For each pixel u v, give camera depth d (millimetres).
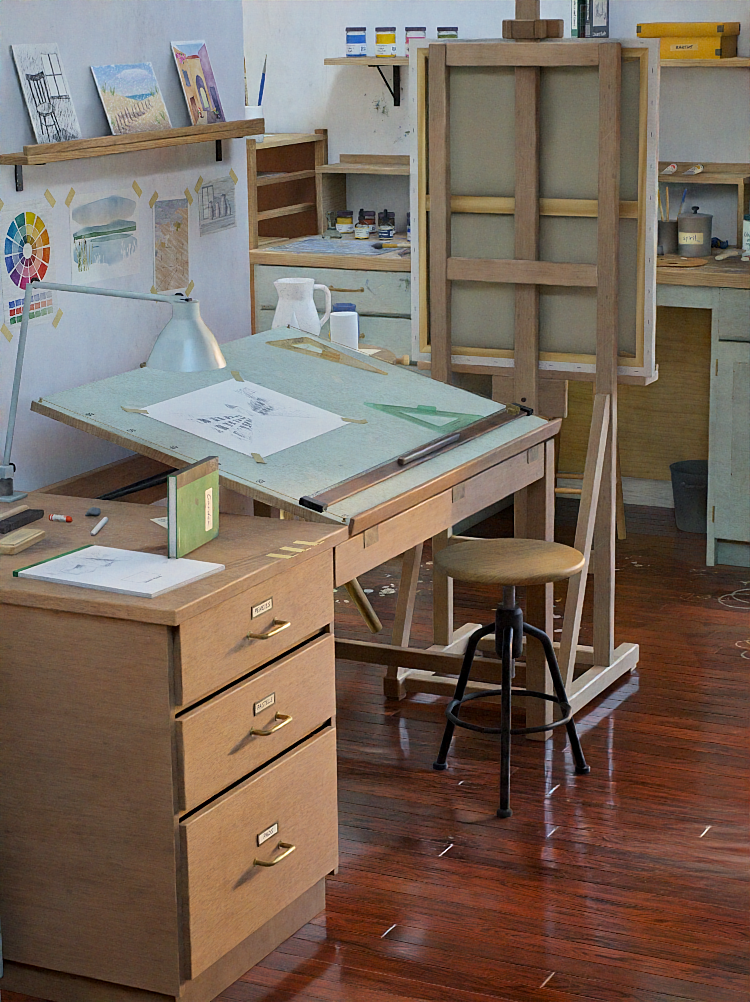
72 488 4584
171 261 4985
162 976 3718
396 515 4306
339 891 4309
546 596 5064
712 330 6503
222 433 4415
